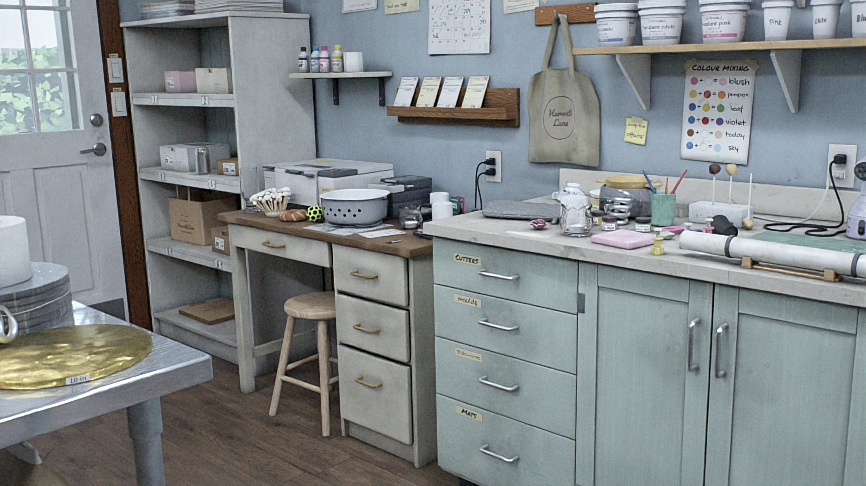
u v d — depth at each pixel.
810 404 1.693
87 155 3.906
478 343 2.304
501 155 2.993
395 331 2.673
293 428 3.069
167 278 4.196
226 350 3.790
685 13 2.431
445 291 2.358
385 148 3.404
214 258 3.673
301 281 3.717
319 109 3.651
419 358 2.675
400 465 2.766
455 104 3.033
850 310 1.603
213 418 3.173
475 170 3.090
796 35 2.229
